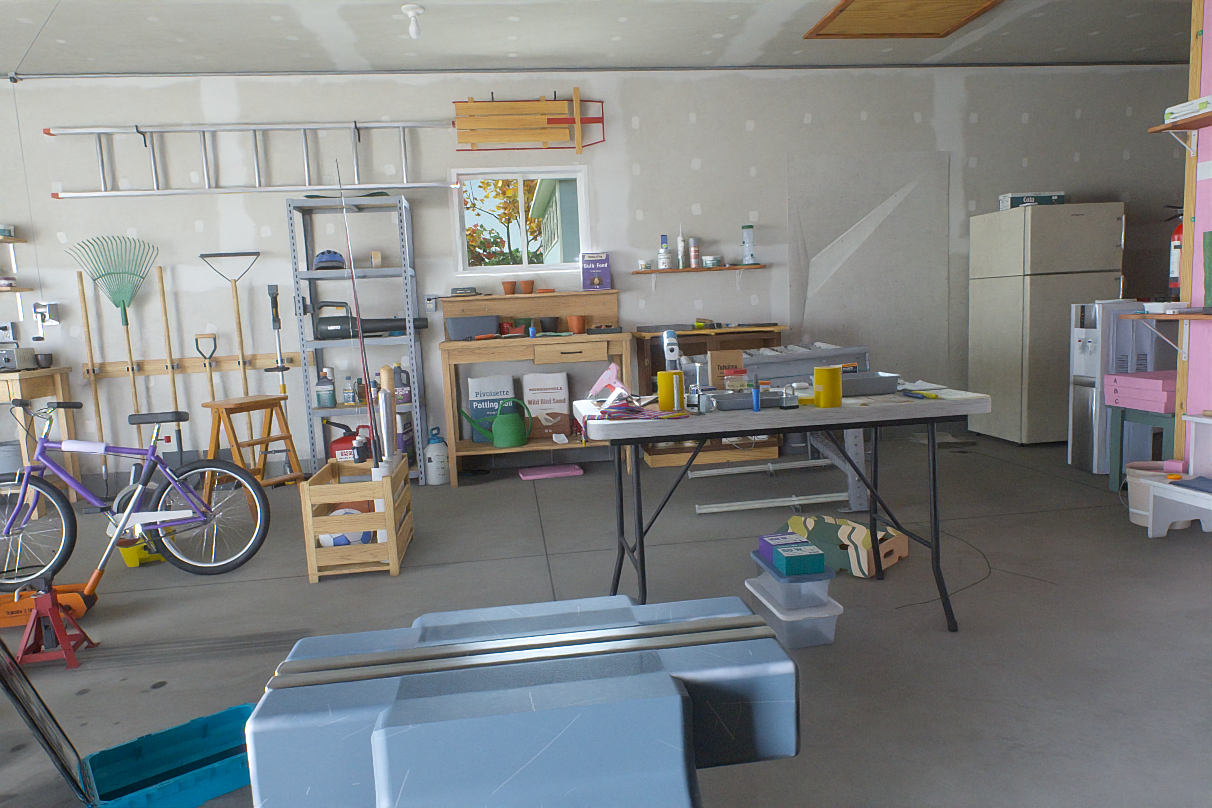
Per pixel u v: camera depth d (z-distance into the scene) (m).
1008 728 1.913
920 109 5.537
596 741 0.193
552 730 0.192
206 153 4.922
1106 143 5.746
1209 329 3.405
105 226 4.947
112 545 2.929
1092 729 1.891
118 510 3.491
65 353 5.004
